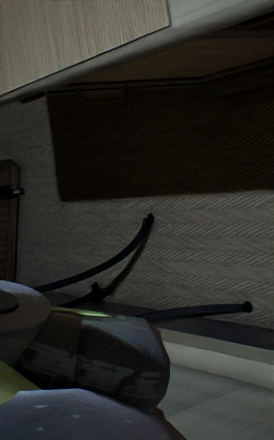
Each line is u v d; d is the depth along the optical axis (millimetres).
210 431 1284
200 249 2025
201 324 1977
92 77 1397
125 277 2378
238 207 1866
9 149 2972
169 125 2054
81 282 2635
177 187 2068
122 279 2395
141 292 2311
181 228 2083
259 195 1795
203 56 1308
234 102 1818
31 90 1030
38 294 91
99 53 852
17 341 82
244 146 1813
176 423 1345
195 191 2003
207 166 1944
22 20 1001
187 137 1995
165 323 2046
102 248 2472
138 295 2329
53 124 2625
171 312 1937
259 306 1858
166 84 1646
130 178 2262
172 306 2181
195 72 1543
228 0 667
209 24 698
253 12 651
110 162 2345
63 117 2556
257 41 1211
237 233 1885
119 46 822
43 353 83
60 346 84
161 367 86
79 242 2601
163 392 88
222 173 1898
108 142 2336
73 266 2667
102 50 846
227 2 668
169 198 2108
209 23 696
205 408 1404
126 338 86
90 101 1493
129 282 2362
